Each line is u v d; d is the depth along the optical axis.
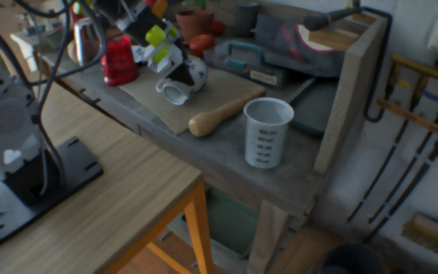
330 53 0.479
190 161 0.460
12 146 0.229
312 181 0.286
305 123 0.343
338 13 0.287
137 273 0.942
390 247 0.881
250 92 0.455
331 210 1.044
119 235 0.266
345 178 0.904
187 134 0.361
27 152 0.251
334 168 0.919
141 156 0.376
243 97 0.403
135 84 0.493
